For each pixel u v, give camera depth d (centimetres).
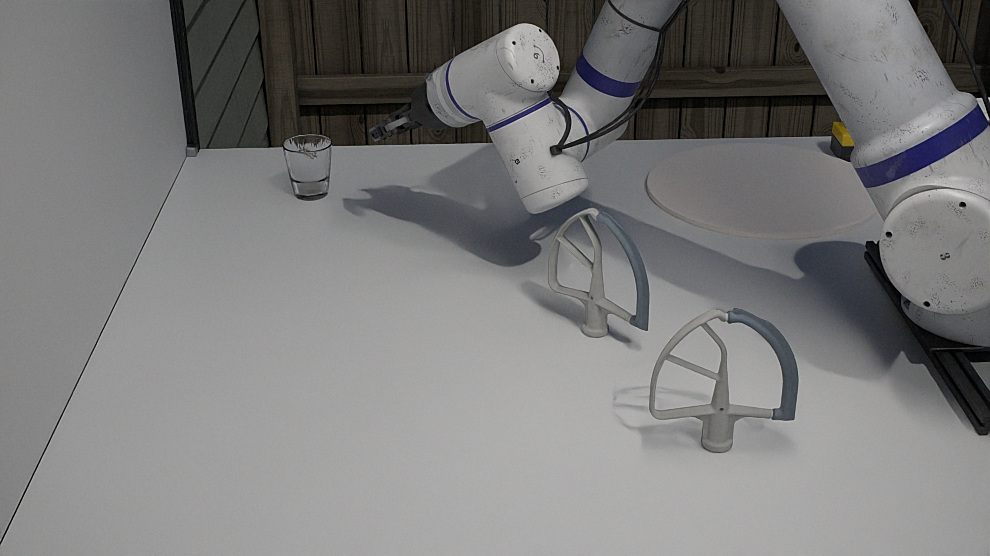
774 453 151.9
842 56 145.9
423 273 194.5
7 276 142.6
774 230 204.6
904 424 157.0
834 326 178.8
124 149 194.0
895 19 144.4
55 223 160.0
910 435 154.9
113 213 187.0
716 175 224.9
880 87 145.2
